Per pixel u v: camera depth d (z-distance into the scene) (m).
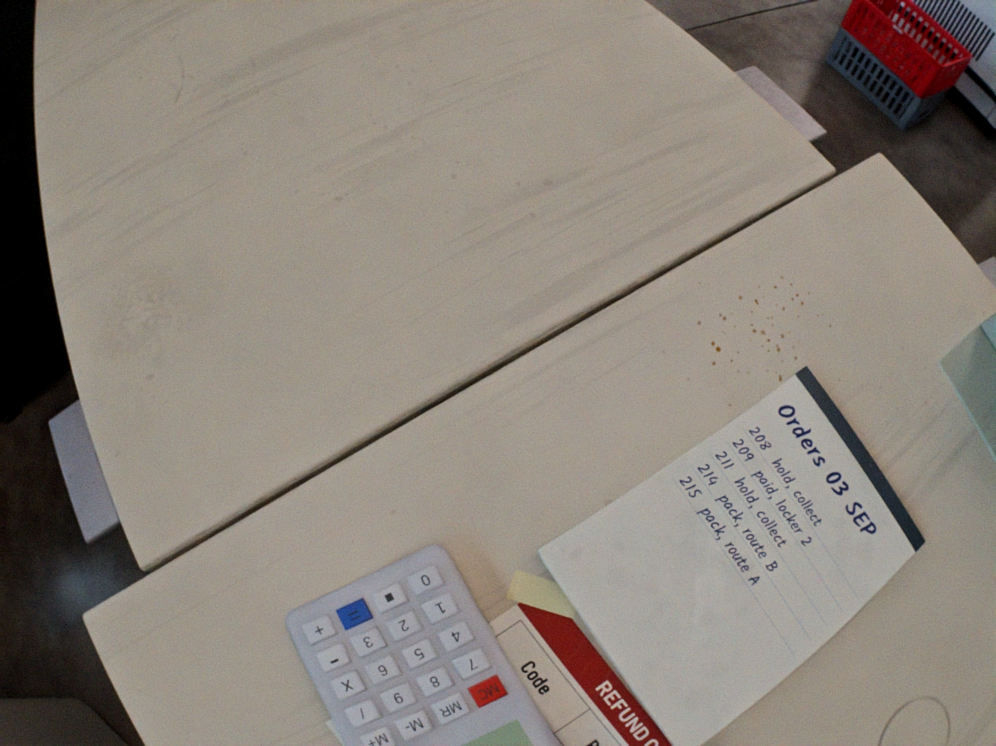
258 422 0.366
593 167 0.455
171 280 0.400
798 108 0.510
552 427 0.376
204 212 0.424
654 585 0.333
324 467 0.365
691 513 0.351
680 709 0.306
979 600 0.340
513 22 0.523
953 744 0.298
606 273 0.419
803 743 0.305
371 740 0.281
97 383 0.367
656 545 0.342
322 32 0.509
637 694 0.309
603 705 0.313
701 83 0.504
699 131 0.479
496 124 0.467
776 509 0.354
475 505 0.355
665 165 0.461
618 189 0.448
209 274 0.403
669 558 0.340
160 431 0.358
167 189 0.432
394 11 0.524
